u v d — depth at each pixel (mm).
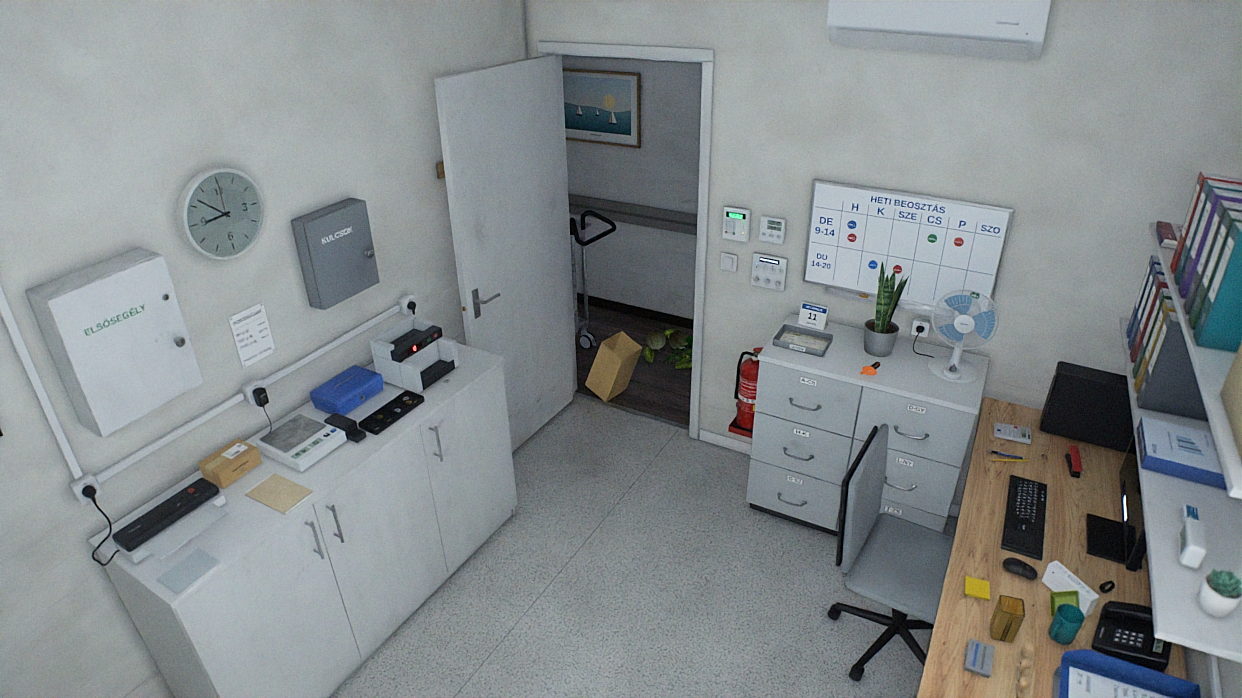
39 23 1761
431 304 3454
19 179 1816
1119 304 2771
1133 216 2615
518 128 3456
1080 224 2725
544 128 3635
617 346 4561
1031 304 2951
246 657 2275
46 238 1915
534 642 2955
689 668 2833
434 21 3039
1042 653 1987
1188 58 2310
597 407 4482
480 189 3324
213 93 2262
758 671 2811
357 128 2822
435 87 2972
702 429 4140
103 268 2016
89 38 1885
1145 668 1774
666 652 2903
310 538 2427
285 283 2693
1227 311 1644
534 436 4227
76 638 2218
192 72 2181
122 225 2103
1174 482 1850
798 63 3013
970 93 2730
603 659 2878
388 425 2739
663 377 4779
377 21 2775
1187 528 1611
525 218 3678
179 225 2262
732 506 3670
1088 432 2825
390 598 2880
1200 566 1581
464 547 3273
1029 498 2550
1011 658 1980
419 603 3114
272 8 2368
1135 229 2630
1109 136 2545
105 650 2320
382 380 2948
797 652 2884
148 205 2161
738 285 3624
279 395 2782
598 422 4342
